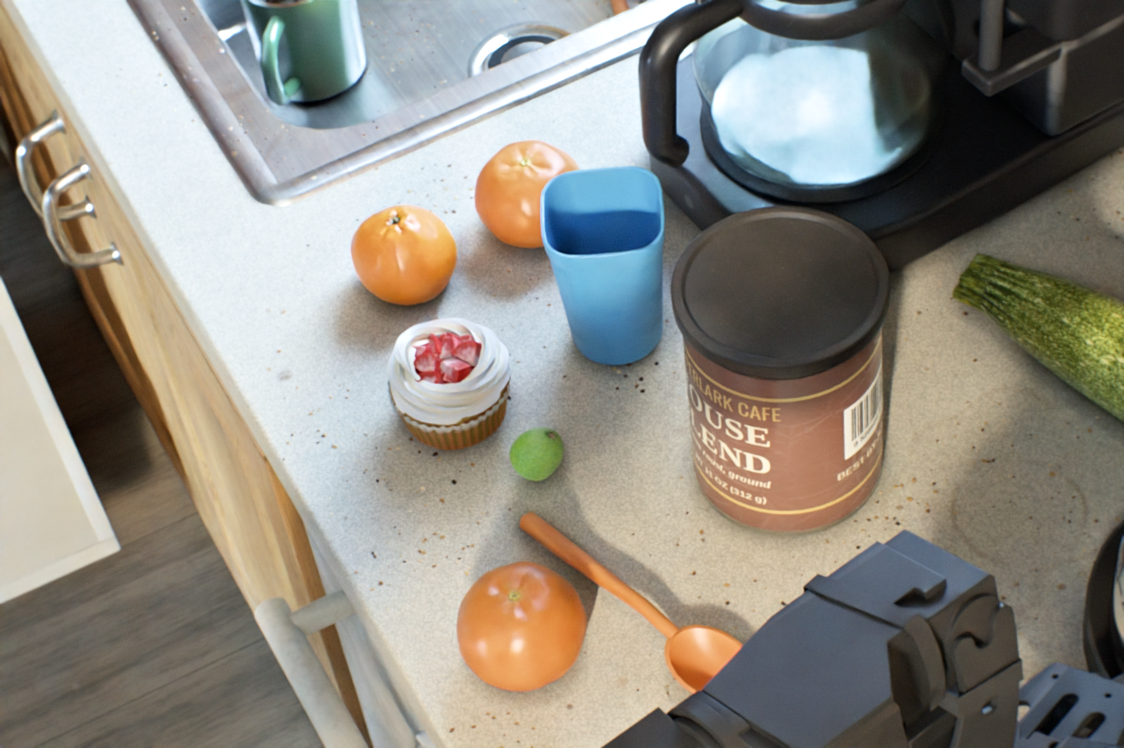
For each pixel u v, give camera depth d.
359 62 1.716
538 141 1.338
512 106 1.429
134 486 2.448
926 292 1.301
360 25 1.715
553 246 1.252
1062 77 1.269
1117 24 1.265
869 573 0.831
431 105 1.435
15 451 2.122
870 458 1.188
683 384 1.276
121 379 2.546
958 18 1.325
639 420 1.262
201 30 1.502
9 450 2.120
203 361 1.628
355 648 1.586
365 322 1.328
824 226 1.151
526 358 1.299
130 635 2.325
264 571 1.909
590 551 1.210
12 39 1.919
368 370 1.305
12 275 2.665
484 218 1.335
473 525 1.228
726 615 1.176
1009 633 0.827
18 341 2.097
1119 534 1.157
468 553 1.217
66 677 2.301
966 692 0.824
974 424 1.238
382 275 1.304
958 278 1.305
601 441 1.256
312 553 1.637
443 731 1.149
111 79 1.484
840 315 1.113
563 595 1.139
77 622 2.342
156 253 1.386
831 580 0.832
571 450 1.254
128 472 2.461
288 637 1.425
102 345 2.581
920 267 1.313
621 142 1.401
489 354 1.247
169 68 1.484
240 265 1.367
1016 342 1.254
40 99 1.952
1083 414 1.235
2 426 2.113
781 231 1.152
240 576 2.147
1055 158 1.314
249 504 1.780
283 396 1.299
